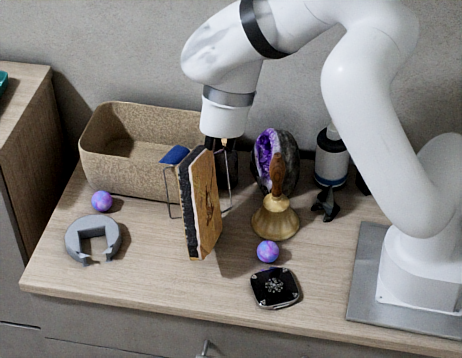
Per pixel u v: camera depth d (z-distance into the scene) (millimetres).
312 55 1295
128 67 1393
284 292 1212
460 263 1151
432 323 1167
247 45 1011
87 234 1305
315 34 1009
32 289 1255
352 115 909
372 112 899
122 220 1342
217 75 1072
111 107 1423
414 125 1353
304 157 1457
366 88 890
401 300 1189
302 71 1322
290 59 1310
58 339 1374
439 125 1342
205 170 1226
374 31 924
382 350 1197
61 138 1521
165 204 1367
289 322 1184
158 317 1259
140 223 1336
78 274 1260
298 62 1311
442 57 1248
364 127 911
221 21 1025
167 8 1290
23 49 1414
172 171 1297
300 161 1437
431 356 1182
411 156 925
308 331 1182
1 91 1339
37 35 1385
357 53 897
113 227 1298
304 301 1211
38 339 1599
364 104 896
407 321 1171
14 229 1364
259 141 1381
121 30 1340
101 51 1381
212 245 1242
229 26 1013
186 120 1408
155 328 1283
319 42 1275
